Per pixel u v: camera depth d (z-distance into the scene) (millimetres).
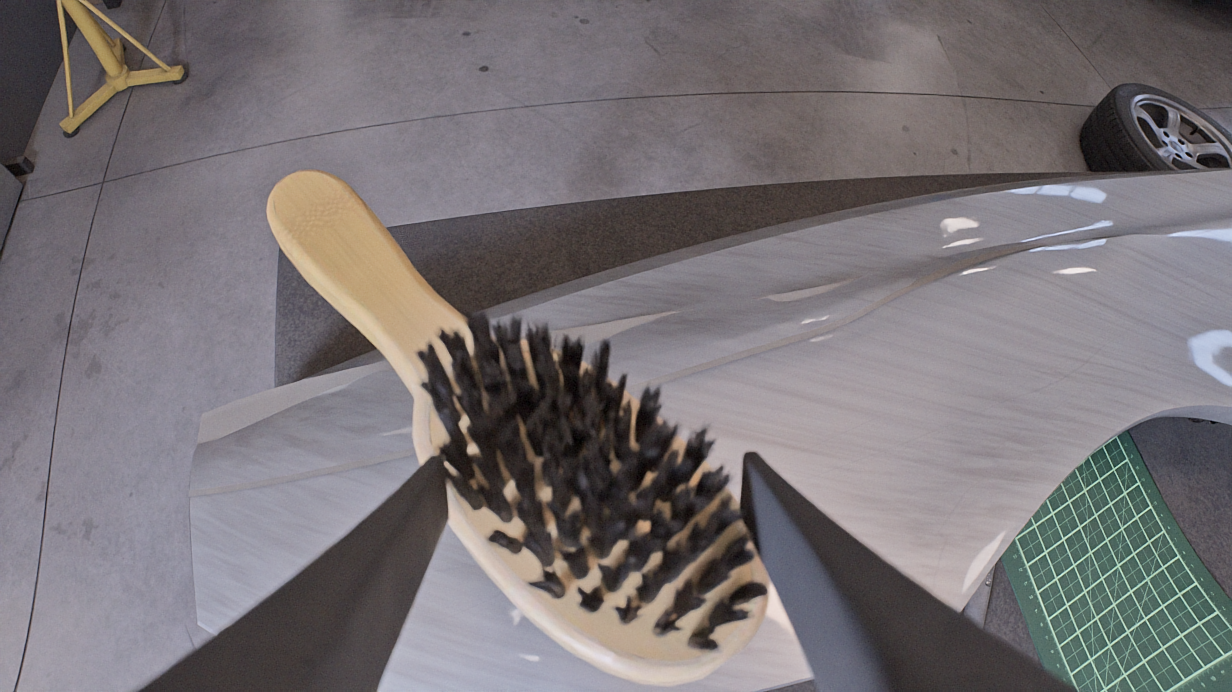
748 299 363
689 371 329
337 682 75
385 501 121
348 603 86
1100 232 428
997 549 284
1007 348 349
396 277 198
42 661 950
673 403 322
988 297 365
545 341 162
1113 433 318
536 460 164
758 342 339
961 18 2232
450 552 290
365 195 1520
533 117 1682
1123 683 389
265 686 63
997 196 446
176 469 1167
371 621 92
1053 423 320
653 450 144
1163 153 1682
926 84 1959
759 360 334
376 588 96
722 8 2010
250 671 66
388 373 345
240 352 1303
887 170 1730
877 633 75
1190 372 353
